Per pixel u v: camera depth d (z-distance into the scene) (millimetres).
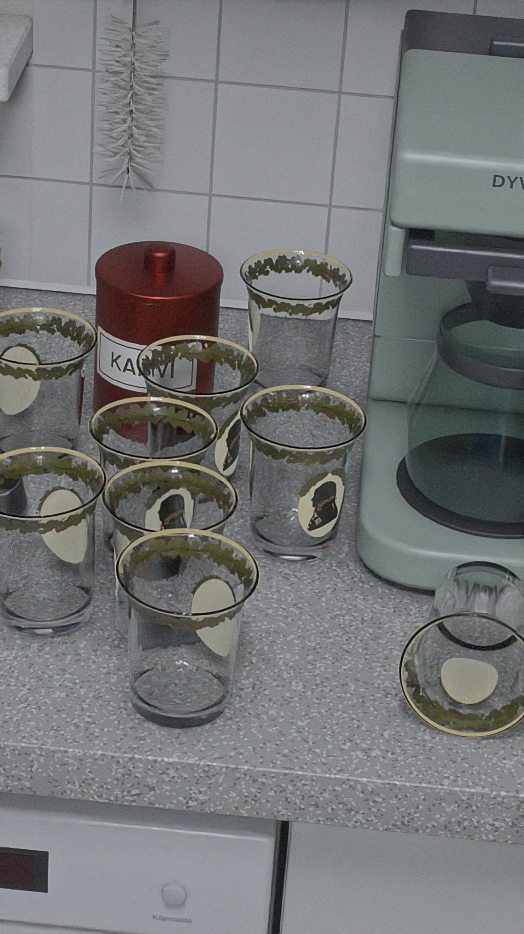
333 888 1446
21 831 1417
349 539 1575
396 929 1460
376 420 1643
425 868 1430
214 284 1627
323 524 1531
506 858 1421
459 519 1526
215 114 1784
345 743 1374
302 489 1508
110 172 1732
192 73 1767
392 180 1374
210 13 1740
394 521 1524
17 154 1816
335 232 1829
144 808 1420
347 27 1737
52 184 1827
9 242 1858
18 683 1405
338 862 1434
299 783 1351
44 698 1393
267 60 1756
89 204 1834
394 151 1417
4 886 1442
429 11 1602
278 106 1776
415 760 1364
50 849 1423
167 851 1415
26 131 1805
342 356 1810
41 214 1842
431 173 1362
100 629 1461
